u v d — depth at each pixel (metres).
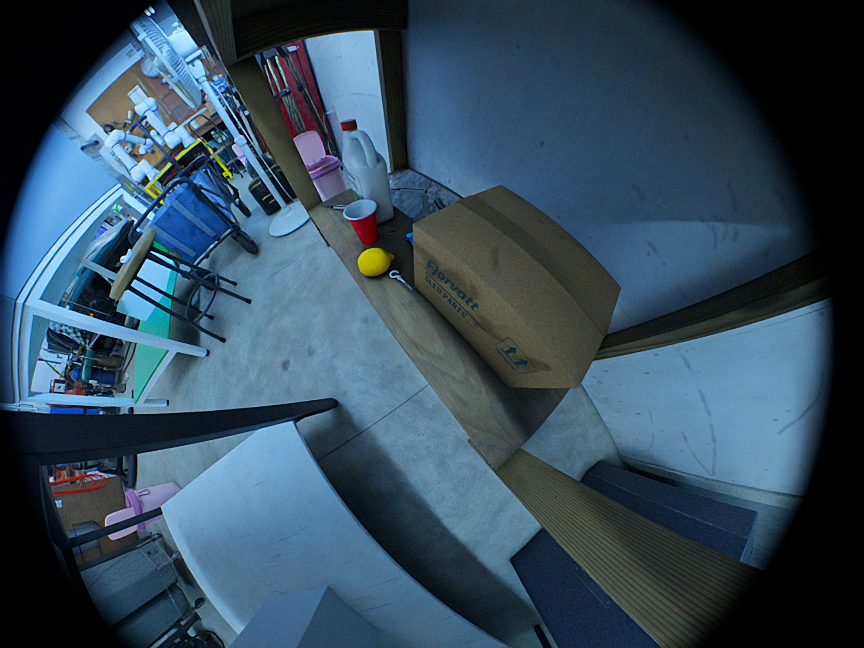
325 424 0.563
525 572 0.287
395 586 0.223
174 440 0.091
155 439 0.070
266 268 0.786
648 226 0.160
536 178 0.309
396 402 0.584
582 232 0.303
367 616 0.179
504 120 0.247
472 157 0.403
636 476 0.278
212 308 0.736
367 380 0.607
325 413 0.575
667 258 0.153
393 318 0.413
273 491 0.299
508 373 0.316
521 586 0.315
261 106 0.182
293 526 0.272
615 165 0.148
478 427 0.339
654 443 0.288
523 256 0.222
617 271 0.273
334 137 0.908
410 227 0.500
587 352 0.179
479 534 0.427
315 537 0.266
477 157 0.391
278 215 0.883
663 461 0.250
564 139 0.189
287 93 0.363
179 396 0.578
